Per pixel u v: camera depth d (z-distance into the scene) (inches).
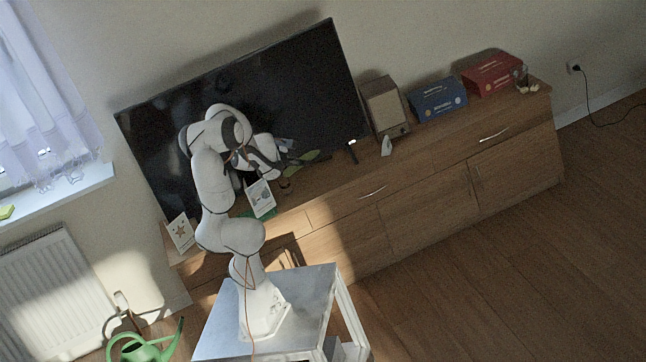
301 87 131.80
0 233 138.86
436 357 122.69
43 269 139.73
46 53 119.07
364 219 137.59
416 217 140.56
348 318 118.98
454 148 136.95
